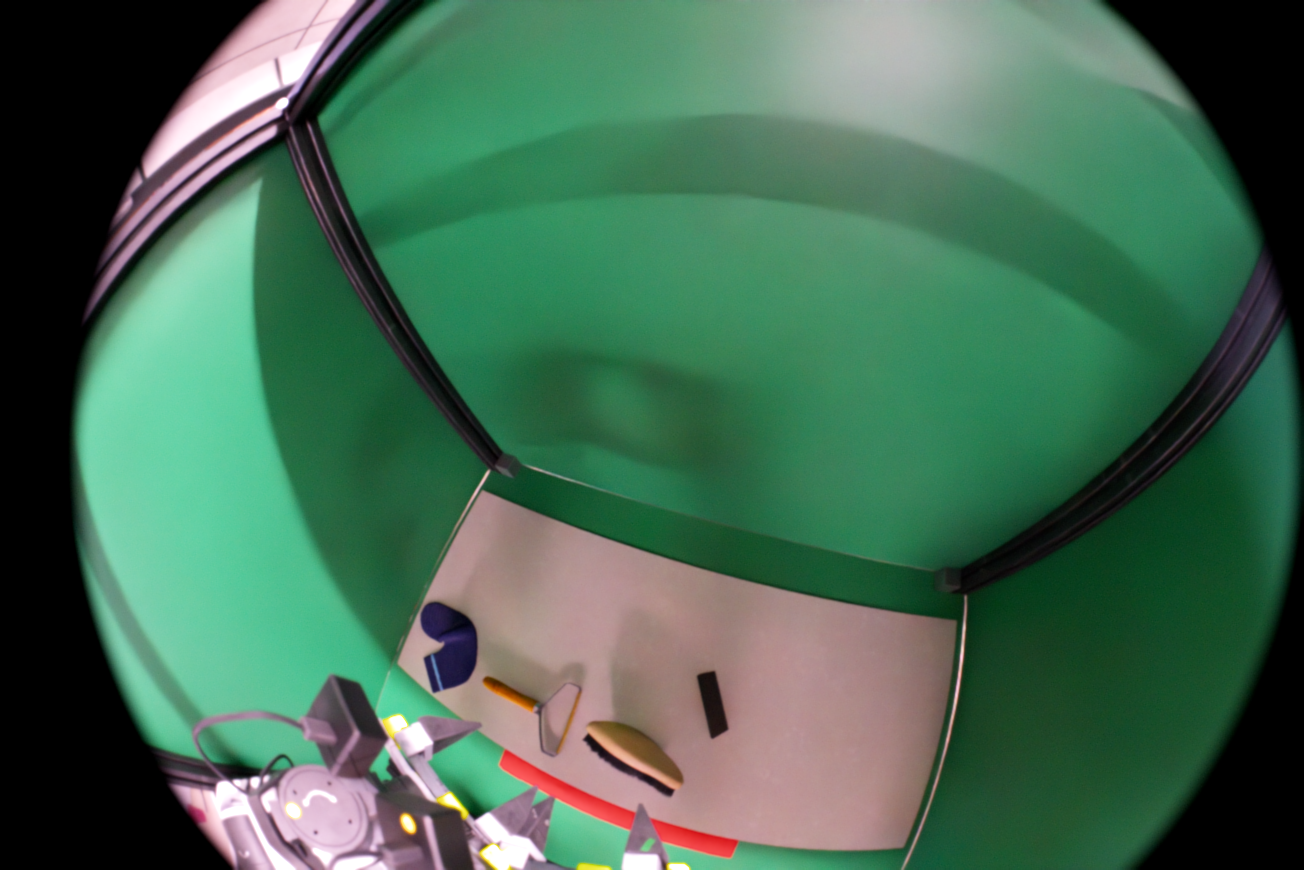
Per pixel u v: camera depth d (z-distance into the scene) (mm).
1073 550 253
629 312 296
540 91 139
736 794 346
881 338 233
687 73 122
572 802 338
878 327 227
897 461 336
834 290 218
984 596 426
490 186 211
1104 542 200
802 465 399
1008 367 198
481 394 516
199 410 117
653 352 329
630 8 86
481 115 154
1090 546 223
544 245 255
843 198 163
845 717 401
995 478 294
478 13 75
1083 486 235
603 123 159
